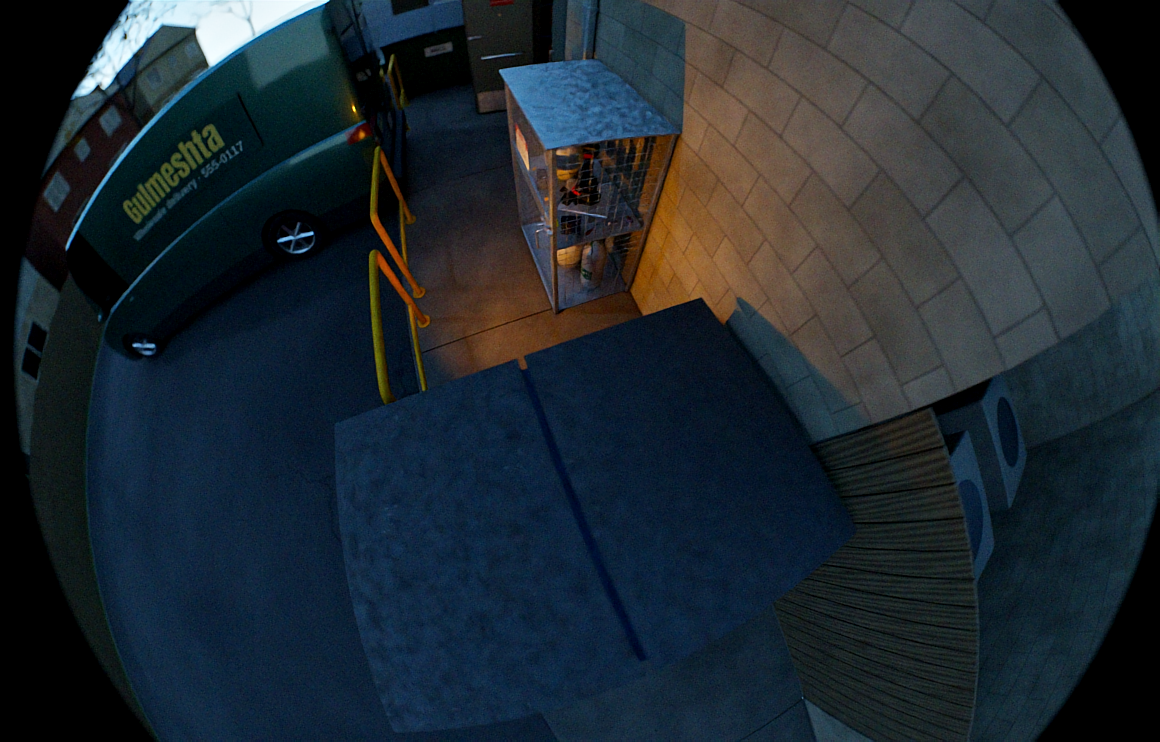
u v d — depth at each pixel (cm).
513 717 64.9
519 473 113.6
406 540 97.4
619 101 160.1
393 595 85.4
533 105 151.8
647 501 107.9
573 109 152.0
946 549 66.1
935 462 73.3
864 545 109.8
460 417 125.7
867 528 107.7
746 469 113.0
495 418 125.7
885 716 74.0
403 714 59.7
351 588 84.2
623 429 123.3
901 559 87.9
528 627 83.7
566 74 172.4
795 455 114.9
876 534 102.5
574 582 92.7
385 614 81.0
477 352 267.7
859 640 109.5
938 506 71.6
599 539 100.8
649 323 152.4
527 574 93.8
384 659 71.1
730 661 186.1
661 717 164.6
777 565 92.1
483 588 90.3
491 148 373.7
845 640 121.0
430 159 360.9
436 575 91.4
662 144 168.1
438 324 274.1
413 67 378.0
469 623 83.1
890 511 94.7
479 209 328.8
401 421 123.9
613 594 94.9
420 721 59.3
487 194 338.5
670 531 101.8
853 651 113.2
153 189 98.1
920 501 79.9
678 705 169.6
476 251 306.6
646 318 154.1
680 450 118.2
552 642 81.1
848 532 95.2
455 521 102.8
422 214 322.0
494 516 104.5
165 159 92.3
